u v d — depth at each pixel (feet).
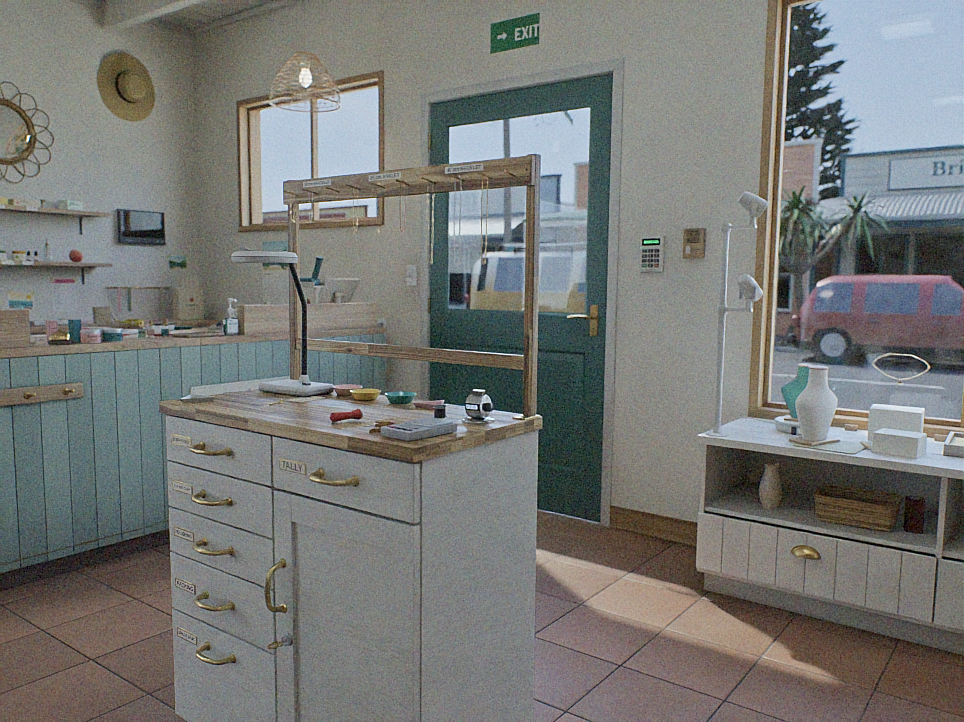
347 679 4.940
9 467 9.549
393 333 14.996
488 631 5.120
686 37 11.088
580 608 9.317
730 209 10.903
